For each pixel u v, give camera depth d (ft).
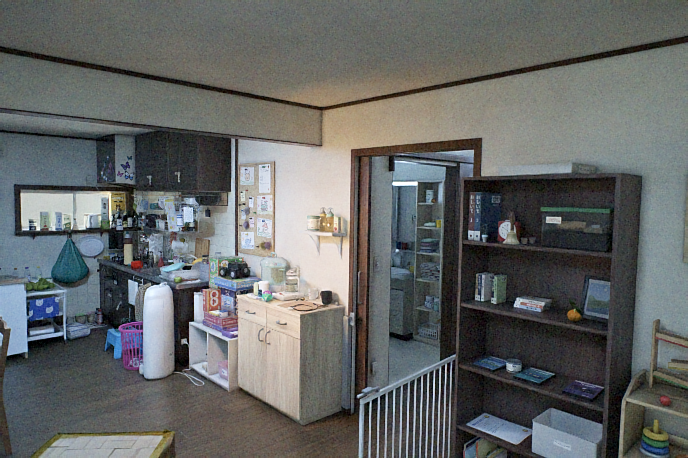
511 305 8.404
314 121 12.452
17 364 15.321
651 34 6.745
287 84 10.088
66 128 17.435
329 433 11.165
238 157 15.747
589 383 7.811
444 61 8.225
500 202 8.827
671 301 7.060
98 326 19.811
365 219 11.792
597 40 7.032
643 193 7.277
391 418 11.982
